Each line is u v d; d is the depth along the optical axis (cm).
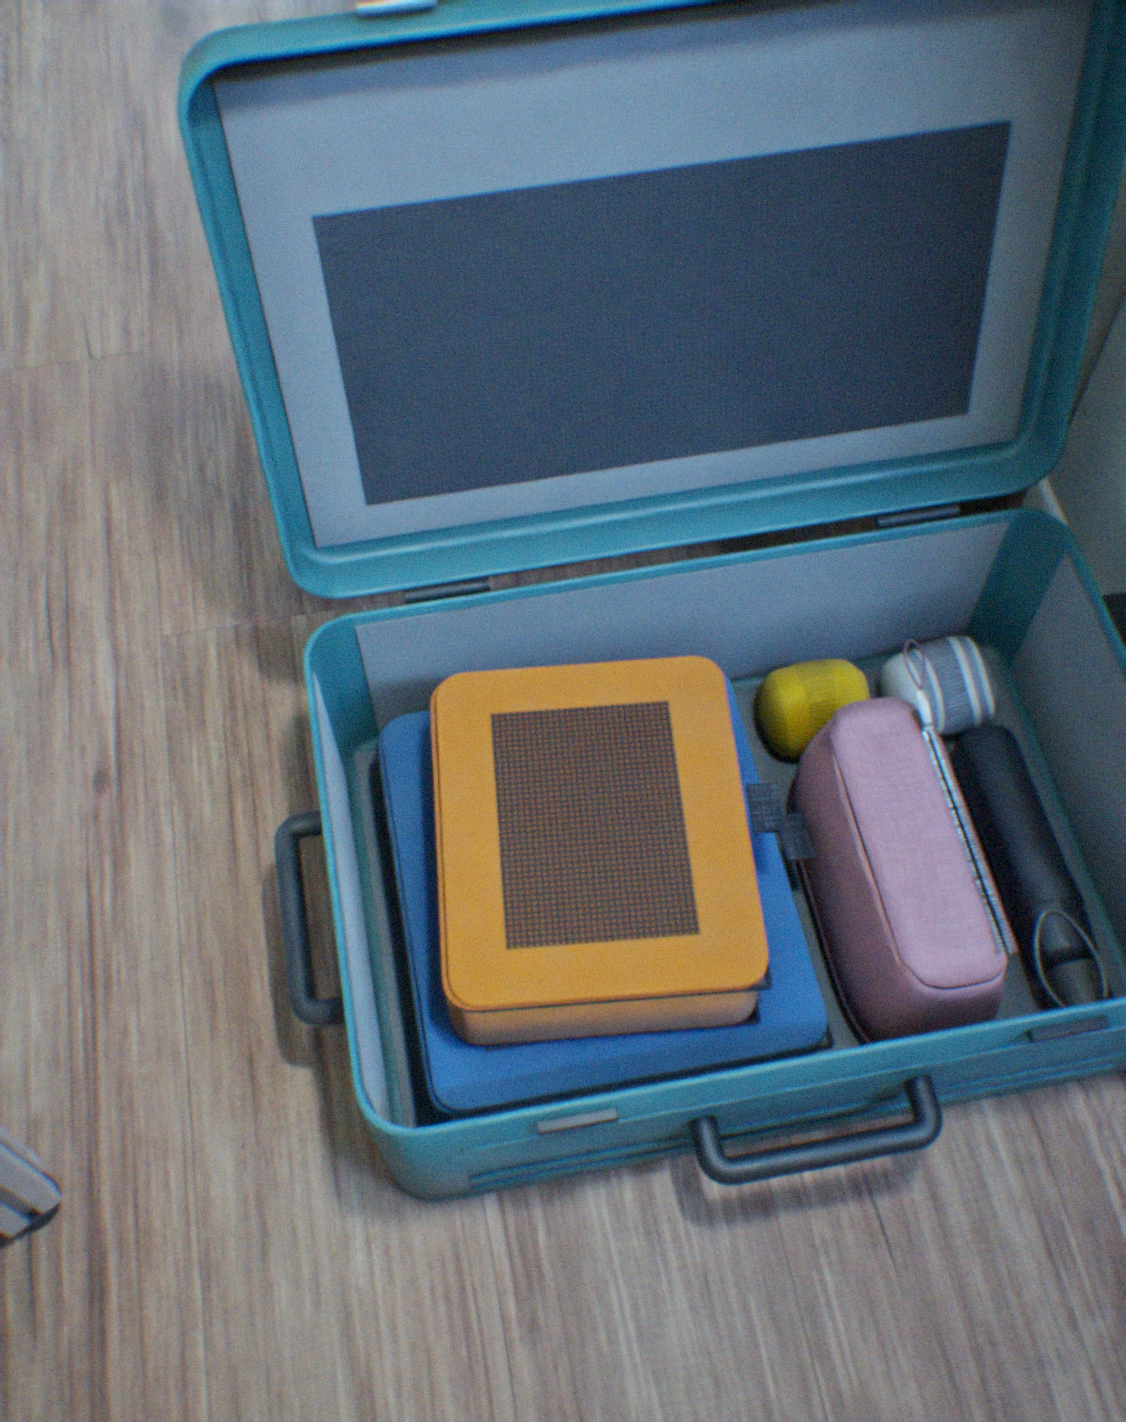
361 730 115.7
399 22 79.1
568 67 84.5
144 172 153.6
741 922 92.2
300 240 88.7
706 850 94.7
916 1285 97.8
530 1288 98.1
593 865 94.2
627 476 104.6
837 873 102.7
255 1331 97.0
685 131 88.2
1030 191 94.8
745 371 100.3
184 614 125.6
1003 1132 102.8
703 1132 92.3
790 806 112.0
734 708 109.2
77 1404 94.9
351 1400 94.8
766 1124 96.5
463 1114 95.1
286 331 92.6
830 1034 97.4
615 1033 96.3
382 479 101.1
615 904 92.8
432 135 85.8
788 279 96.0
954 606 116.1
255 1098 104.7
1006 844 107.4
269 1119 104.0
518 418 99.8
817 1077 89.7
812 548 105.9
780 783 115.0
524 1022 93.0
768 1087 89.6
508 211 89.6
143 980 109.2
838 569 108.6
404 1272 98.7
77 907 112.2
